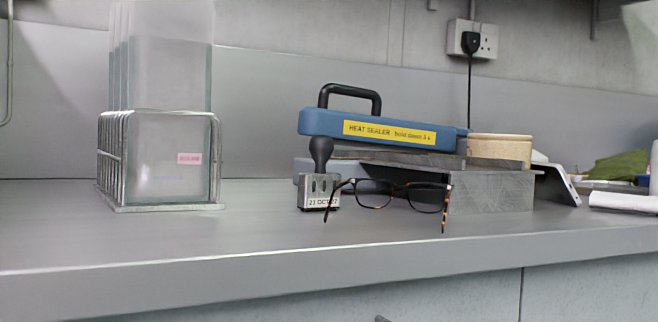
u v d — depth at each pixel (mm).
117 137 676
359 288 560
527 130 1521
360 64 1244
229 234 525
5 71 913
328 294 543
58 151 959
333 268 491
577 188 1089
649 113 1790
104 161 783
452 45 1358
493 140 909
